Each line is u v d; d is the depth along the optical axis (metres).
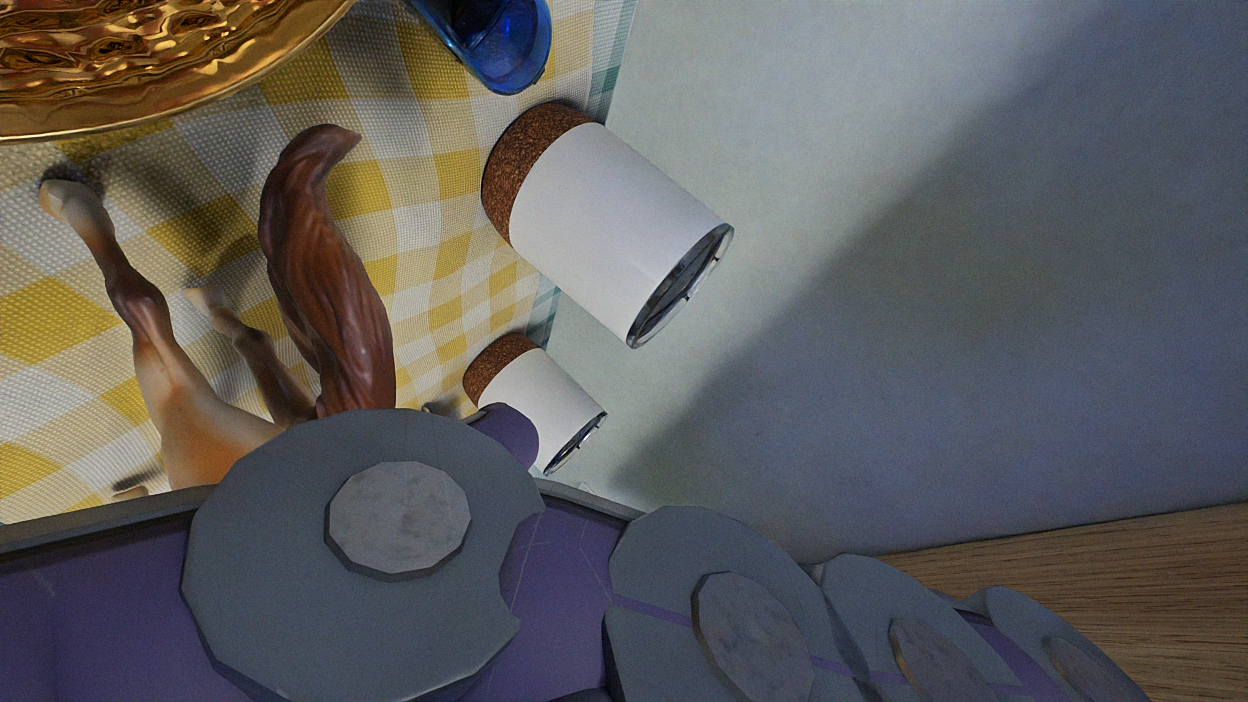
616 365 0.635
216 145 0.131
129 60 0.070
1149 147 0.209
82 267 0.128
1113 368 0.264
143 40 0.073
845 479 0.463
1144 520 0.294
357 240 0.193
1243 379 0.231
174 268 0.146
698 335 0.486
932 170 0.268
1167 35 0.189
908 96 0.256
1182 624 0.237
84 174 0.114
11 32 0.067
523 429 0.103
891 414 0.382
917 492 0.411
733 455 0.570
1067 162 0.229
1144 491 0.290
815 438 0.458
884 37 0.248
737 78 0.311
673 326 0.505
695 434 0.601
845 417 0.417
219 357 0.184
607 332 0.602
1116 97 0.207
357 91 0.148
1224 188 0.201
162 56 0.072
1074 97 0.215
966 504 0.384
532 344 0.390
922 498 0.411
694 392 0.549
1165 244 0.223
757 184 0.345
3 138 0.059
